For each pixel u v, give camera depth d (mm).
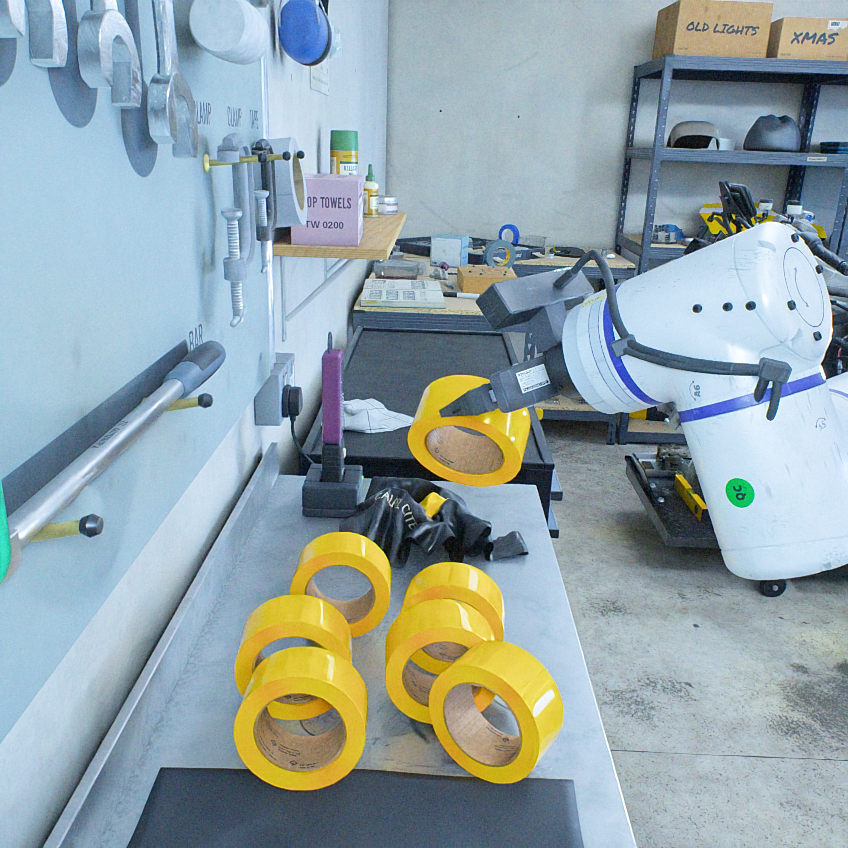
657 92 4057
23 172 479
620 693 2194
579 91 4064
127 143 636
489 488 1353
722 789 1875
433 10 3956
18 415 484
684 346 549
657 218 4261
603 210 4253
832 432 531
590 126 4117
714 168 4171
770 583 2674
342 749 701
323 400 1190
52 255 519
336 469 1225
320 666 699
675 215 4254
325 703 795
